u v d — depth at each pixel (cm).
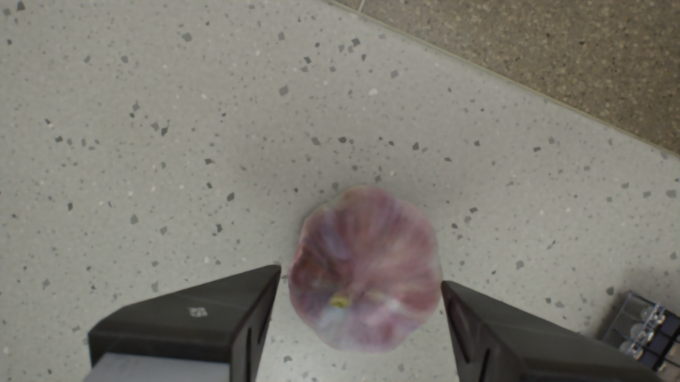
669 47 90.3
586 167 16.6
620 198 16.7
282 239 16.4
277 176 16.1
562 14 88.8
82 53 15.4
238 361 8.0
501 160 16.4
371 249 12.6
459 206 16.5
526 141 16.4
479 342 9.5
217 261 16.4
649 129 91.9
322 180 16.2
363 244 12.7
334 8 15.7
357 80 15.9
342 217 13.2
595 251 16.9
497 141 16.3
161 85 15.7
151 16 15.4
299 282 13.3
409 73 16.0
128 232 16.1
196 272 16.4
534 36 89.0
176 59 15.6
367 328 12.7
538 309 17.1
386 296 12.4
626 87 90.8
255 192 16.2
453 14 87.9
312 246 13.2
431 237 13.5
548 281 17.0
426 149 16.3
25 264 16.1
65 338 16.4
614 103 91.0
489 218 16.6
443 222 16.6
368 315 12.6
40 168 15.8
